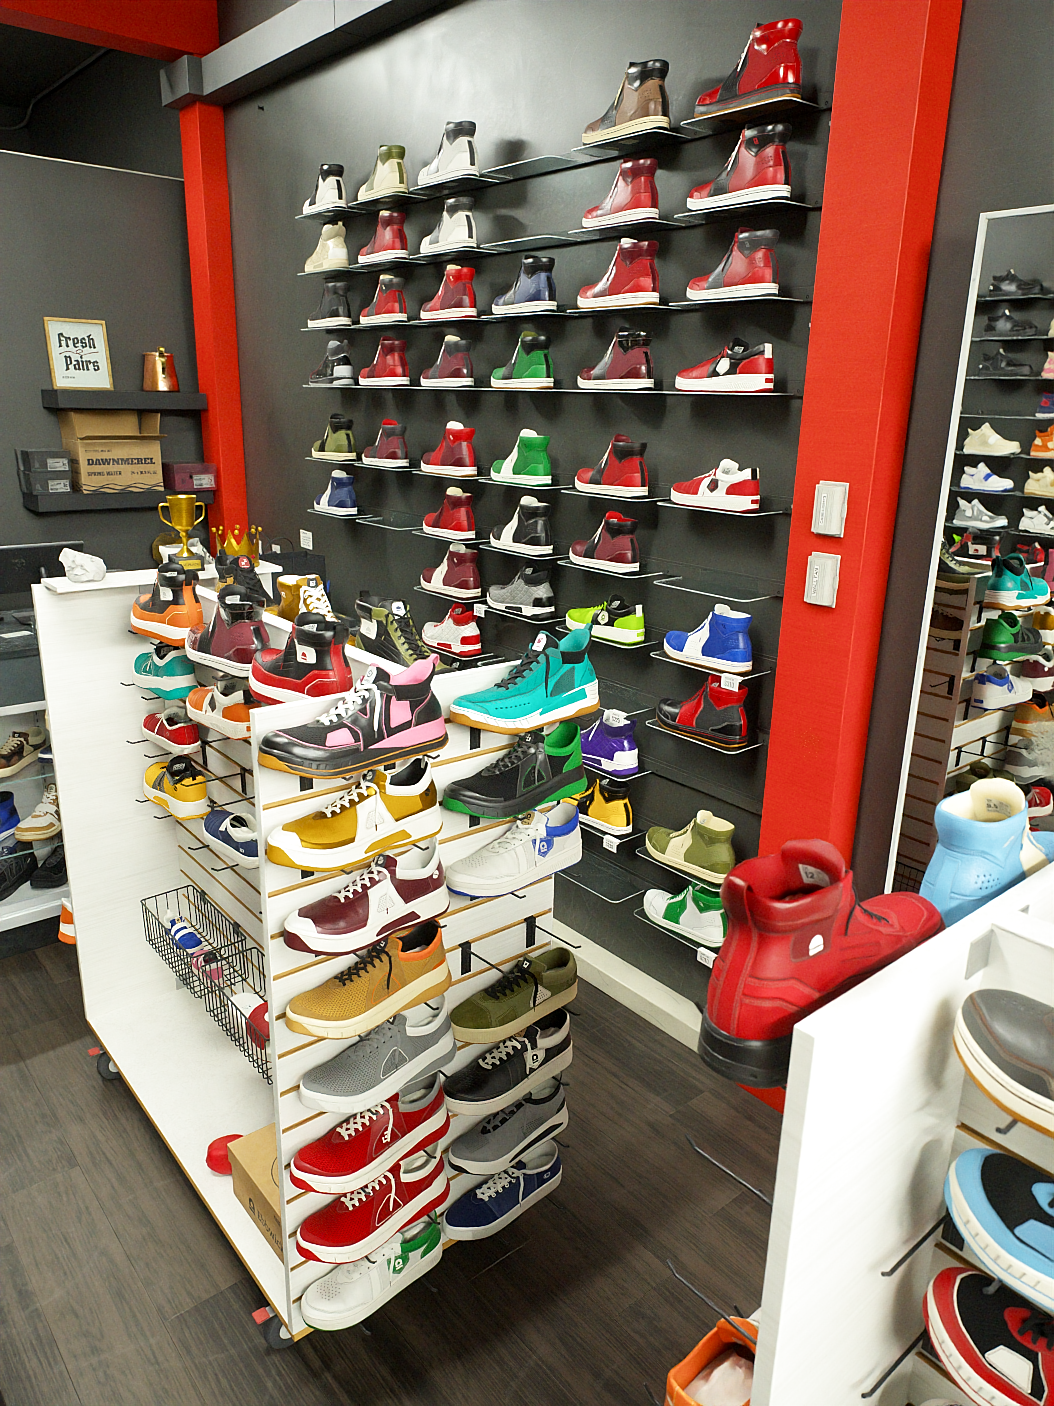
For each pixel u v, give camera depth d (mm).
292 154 3982
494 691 1708
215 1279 2139
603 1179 2442
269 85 4027
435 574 3494
